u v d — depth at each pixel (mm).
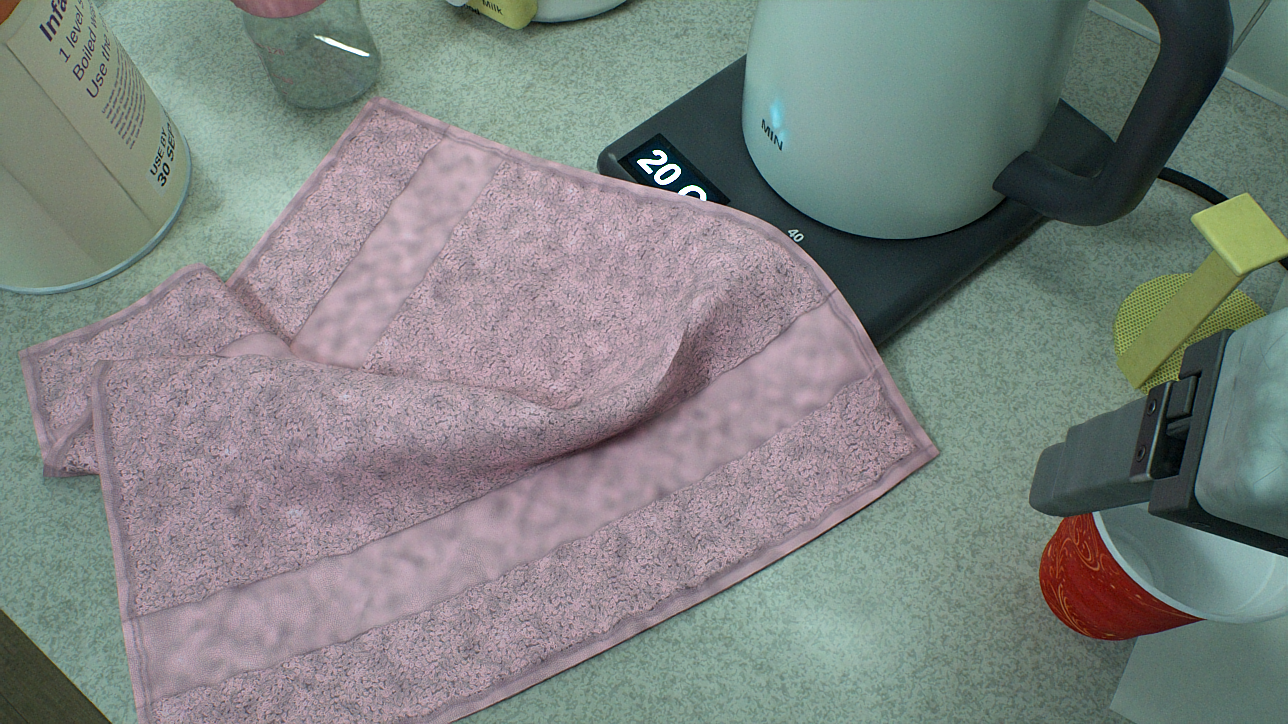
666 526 457
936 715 424
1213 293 408
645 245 505
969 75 400
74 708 1323
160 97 574
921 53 393
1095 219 432
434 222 529
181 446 464
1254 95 553
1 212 462
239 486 461
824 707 427
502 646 437
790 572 451
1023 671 431
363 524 459
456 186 538
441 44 584
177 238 534
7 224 469
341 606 446
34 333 513
